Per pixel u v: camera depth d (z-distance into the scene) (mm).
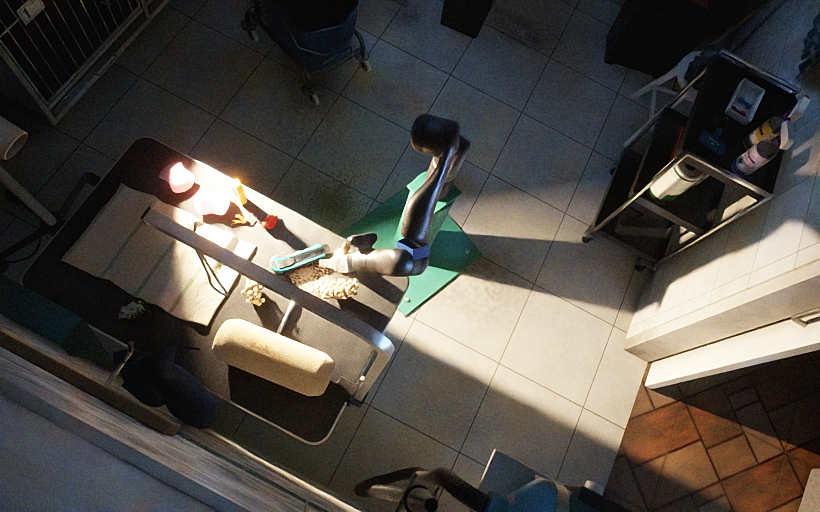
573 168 2861
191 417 1135
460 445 2326
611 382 2523
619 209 2339
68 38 2483
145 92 2609
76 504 250
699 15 2697
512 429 2383
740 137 2061
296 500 769
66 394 556
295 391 1694
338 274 1834
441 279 2535
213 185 1862
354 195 2613
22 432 337
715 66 2151
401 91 2841
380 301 1828
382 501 2208
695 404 2555
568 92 3014
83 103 2541
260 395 1673
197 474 482
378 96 2809
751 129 2083
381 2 3005
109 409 640
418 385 2378
